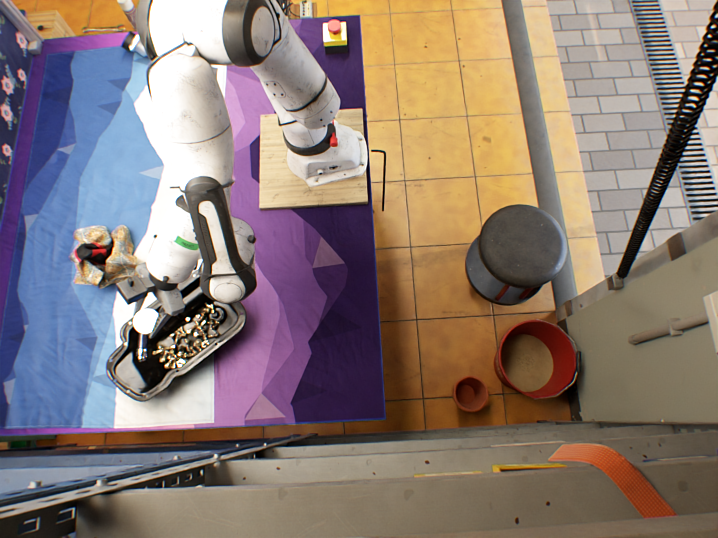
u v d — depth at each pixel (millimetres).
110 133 1436
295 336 1249
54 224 1356
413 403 2059
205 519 437
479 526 430
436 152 2398
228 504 441
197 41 705
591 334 1802
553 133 2413
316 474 781
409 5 2666
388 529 431
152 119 1446
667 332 1292
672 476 437
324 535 431
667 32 2583
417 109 2472
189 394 1212
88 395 1217
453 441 1147
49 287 1302
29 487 459
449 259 2238
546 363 2001
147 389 1151
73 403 1212
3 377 1235
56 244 1338
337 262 1303
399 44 2591
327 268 1299
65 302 1289
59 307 1285
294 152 1256
